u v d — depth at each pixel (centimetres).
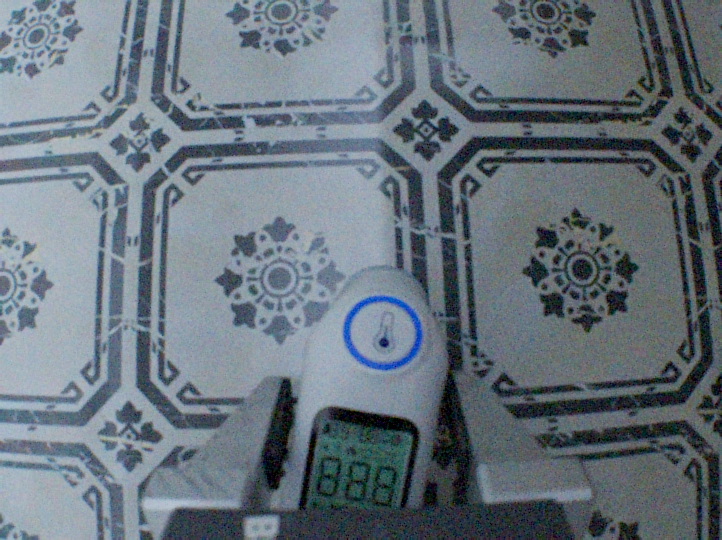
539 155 18.2
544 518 8.3
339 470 12.7
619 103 18.6
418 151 18.1
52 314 17.0
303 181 17.9
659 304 17.3
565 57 18.9
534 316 17.2
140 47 18.8
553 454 16.4
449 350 17.0
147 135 18.2
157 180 17.9
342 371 12.6
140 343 16.9
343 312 13.2
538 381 16.8
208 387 16.7
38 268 17.3
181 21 19.0
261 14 19.1
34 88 18.5
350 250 17.5
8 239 17.4
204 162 18.0
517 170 18.1
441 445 16.4
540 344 17.0
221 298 17.2
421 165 18.0
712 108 18.7
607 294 17.3
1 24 19.0
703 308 17.3
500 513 8.5
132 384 16.6
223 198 17.8
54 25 19.0
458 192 17.9
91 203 17.7
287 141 18.1
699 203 18.0
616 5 19.4
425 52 18.8
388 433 12.7
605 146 18.3
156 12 19.1
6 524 15.7
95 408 16.5
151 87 18.5
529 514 8.4
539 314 17.2
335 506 12.6
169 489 10.2
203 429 16.4
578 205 17.9
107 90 18.5
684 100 18.7
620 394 16.8
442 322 17.1
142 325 17.0
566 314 17.2
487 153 18.2
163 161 18.0
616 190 18.0
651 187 18.0
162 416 16.5
